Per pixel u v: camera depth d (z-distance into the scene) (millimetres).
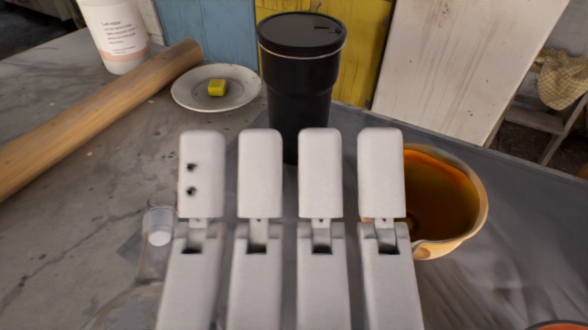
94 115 418
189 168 99
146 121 468
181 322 86
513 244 331
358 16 1396
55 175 389
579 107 1398
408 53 1343
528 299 290
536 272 309
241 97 497
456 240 249
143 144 432
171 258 96
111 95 440
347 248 325
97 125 424
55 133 383
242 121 473
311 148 100
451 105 1391
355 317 277
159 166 403
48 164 380
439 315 279
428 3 1189
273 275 92
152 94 501
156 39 2152
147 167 402
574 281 303
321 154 99
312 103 333
